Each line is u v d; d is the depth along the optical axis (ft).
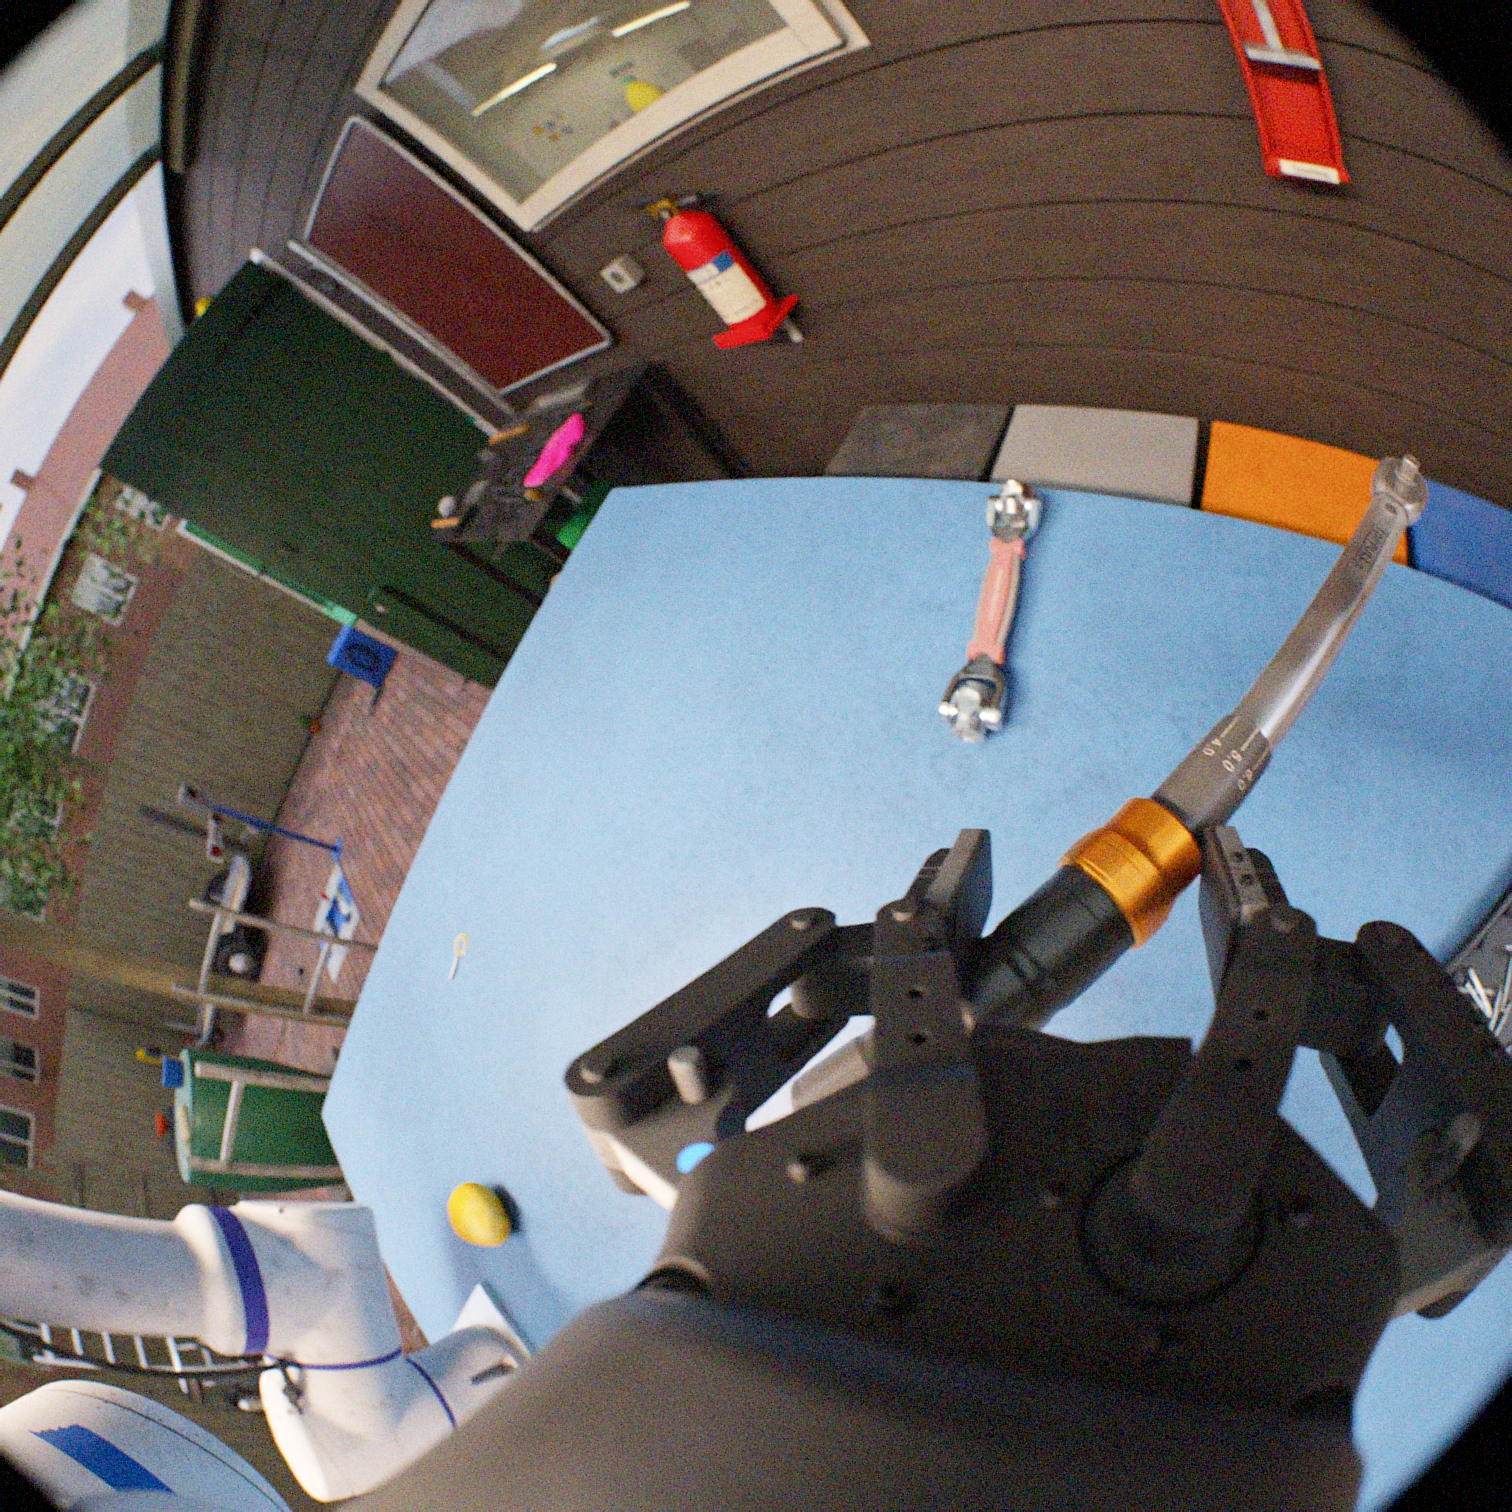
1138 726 1.203
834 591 1.899
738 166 2.182
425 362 5.680
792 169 2.097
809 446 4.645
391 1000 2.638
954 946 0.353
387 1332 1.142
